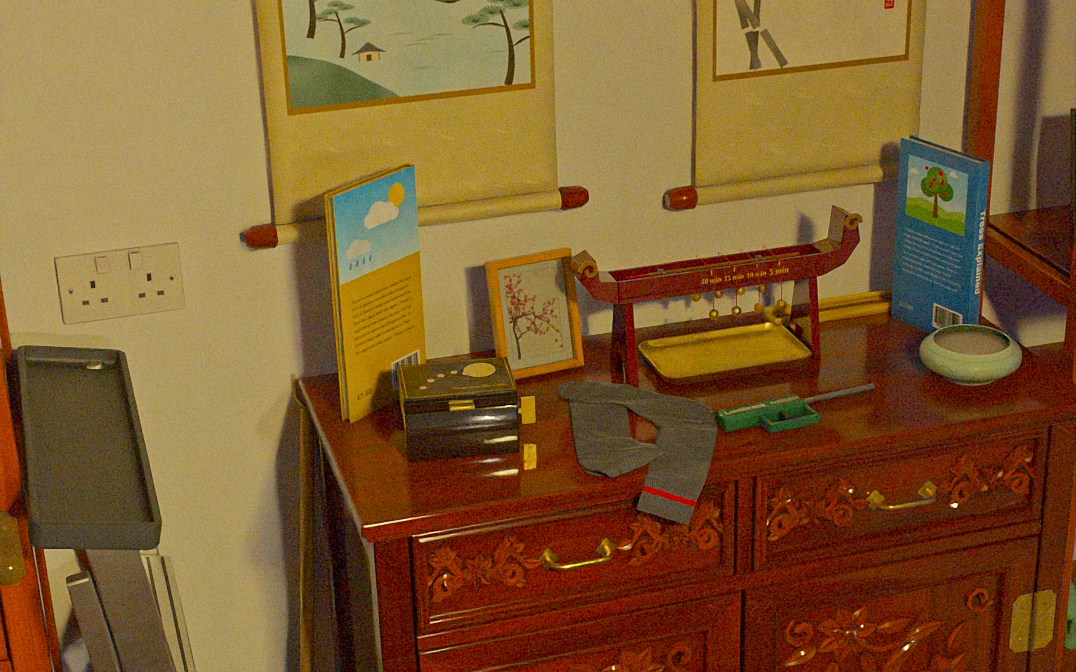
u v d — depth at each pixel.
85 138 2.101
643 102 2.288
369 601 2.125
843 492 2.105
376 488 1.994
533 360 2.254
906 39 2.337
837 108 2.346
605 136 2.291
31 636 1.878
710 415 2.127
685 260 2.230
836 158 2.374
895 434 2.080
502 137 2.227
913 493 2.144
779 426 2.079
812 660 2.198
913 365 2.248
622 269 2.209
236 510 2.339
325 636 2.450
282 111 2.134
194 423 2.276
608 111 2.279
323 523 2.347
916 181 2.287
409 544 1.978
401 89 2.166
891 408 2.139
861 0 2.298
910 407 2.140
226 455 2.306
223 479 2.317
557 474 2.011
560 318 2.259
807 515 2.101
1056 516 2.212
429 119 2.190
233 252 2.206
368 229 2.090
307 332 2.274
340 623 2.379
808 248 2.271
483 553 2.002
